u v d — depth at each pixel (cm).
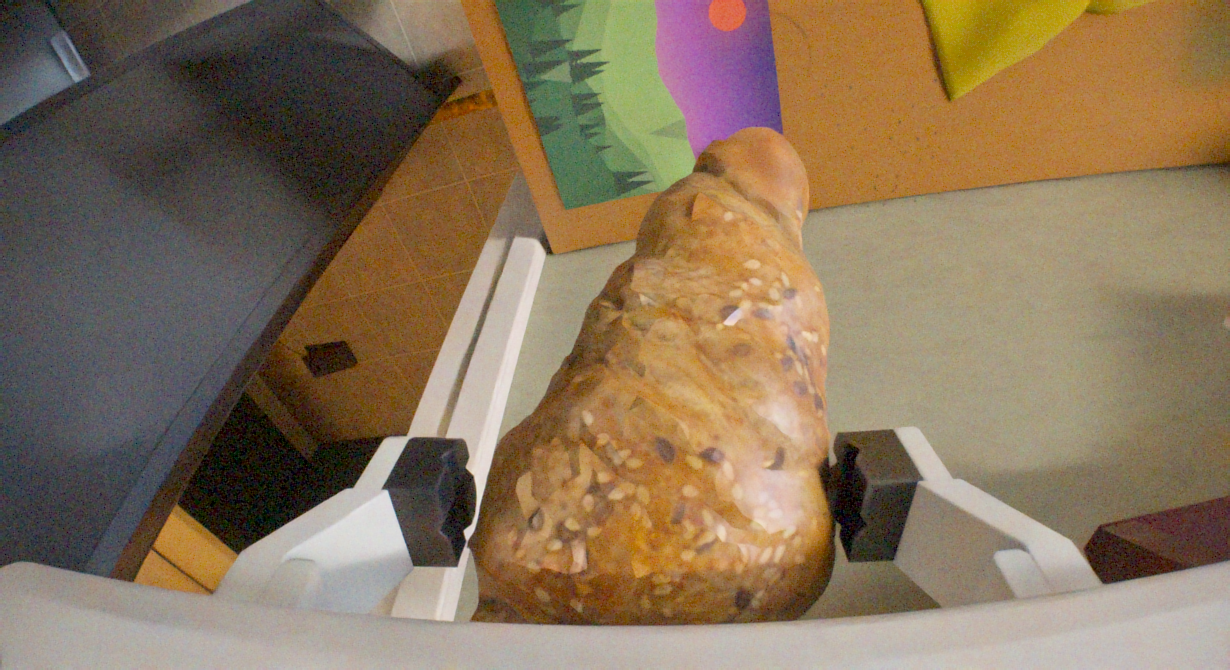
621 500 8.2
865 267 35.7
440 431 32.6
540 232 45.9
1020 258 32.7
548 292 42.4
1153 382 23.8
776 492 8.4
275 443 173.7
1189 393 22.7
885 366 29.5
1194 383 23.0
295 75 74.8
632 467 8.3
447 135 117.3
